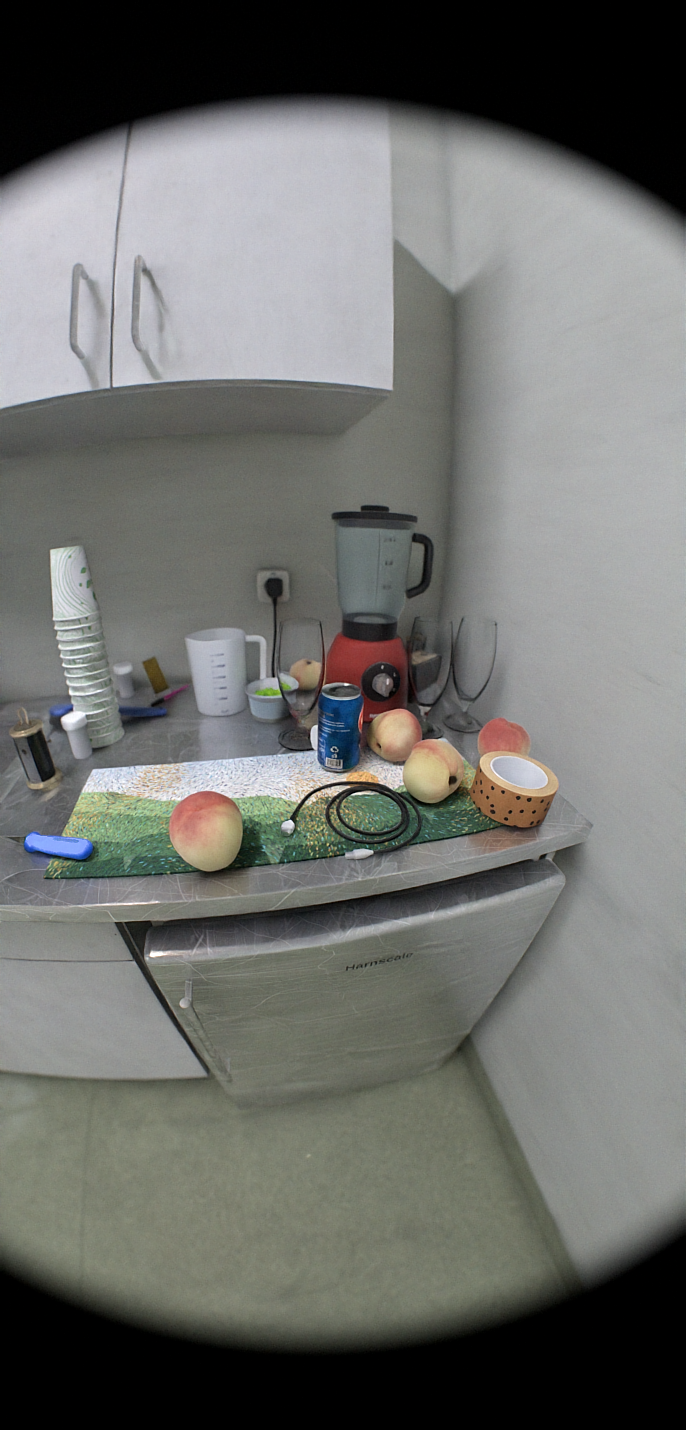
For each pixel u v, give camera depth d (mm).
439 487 810
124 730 693
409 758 503
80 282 304
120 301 333
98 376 380
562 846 462
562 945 567
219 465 712
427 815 489
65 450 626
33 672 818
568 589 530
